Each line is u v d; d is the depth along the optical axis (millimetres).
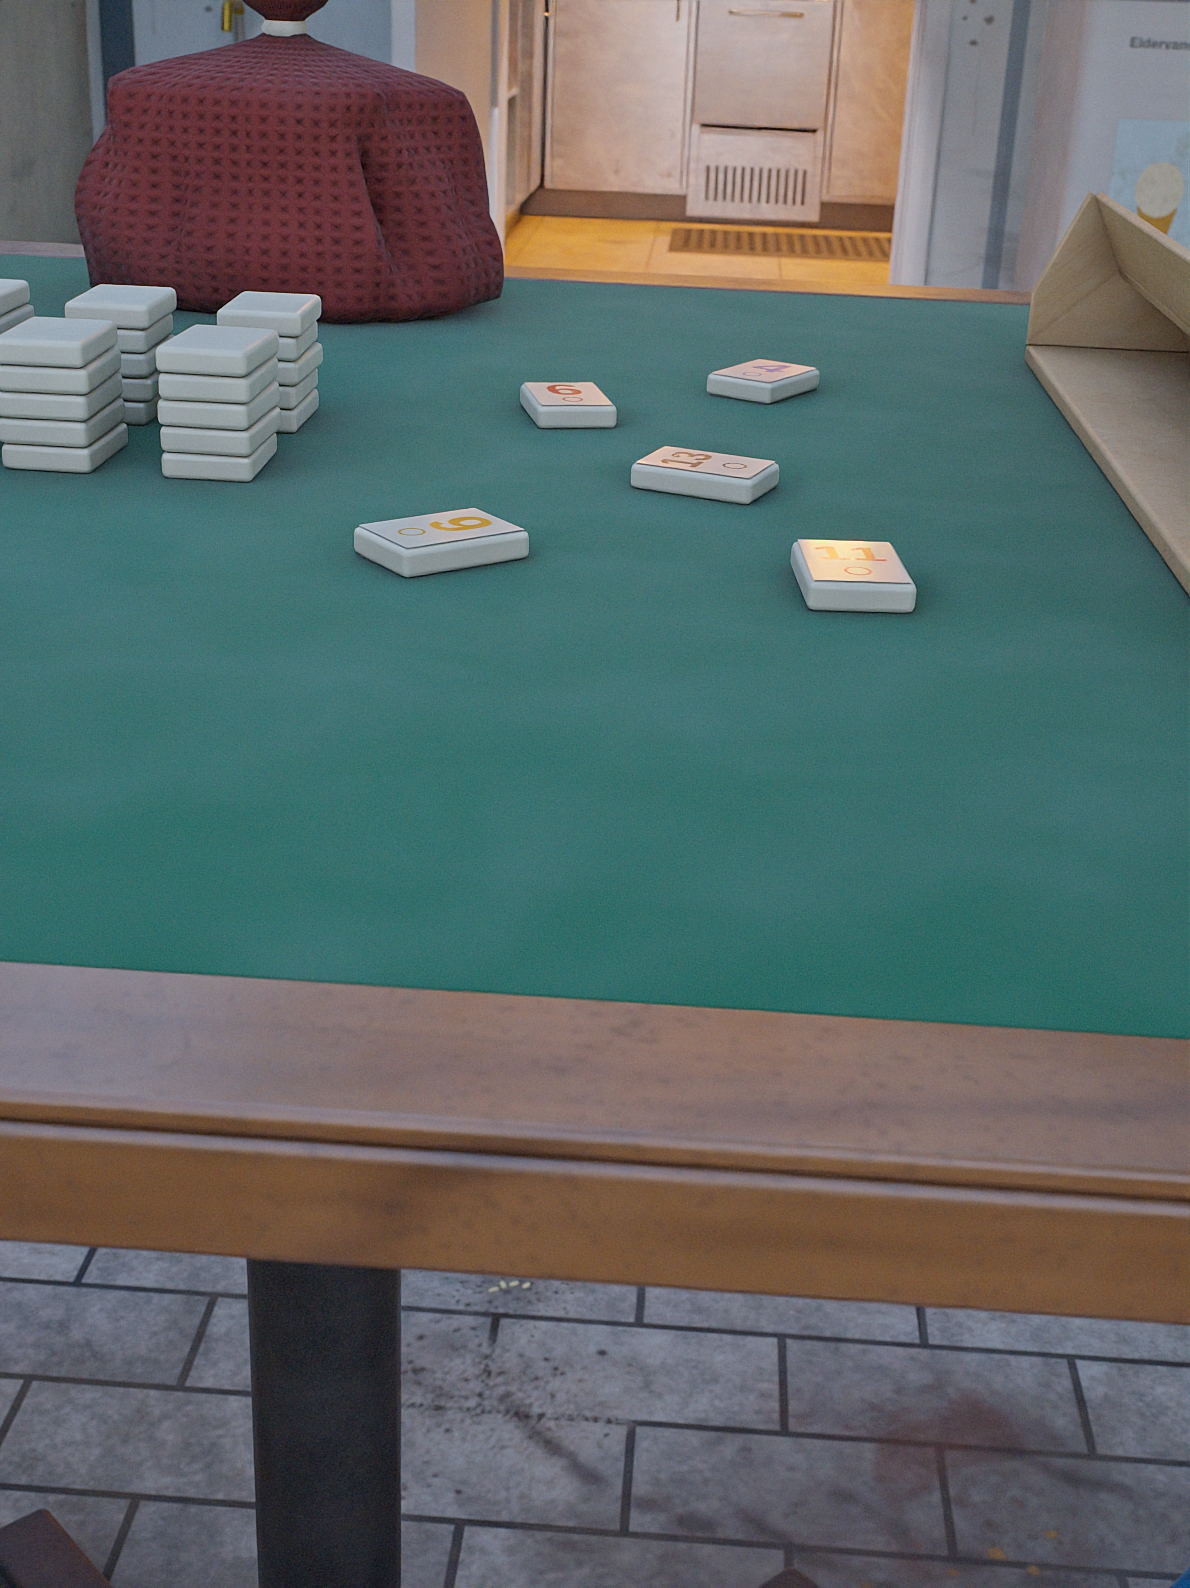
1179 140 3624
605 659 468
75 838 366
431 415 699
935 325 908
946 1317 1418
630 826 381
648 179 6826
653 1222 285
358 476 617
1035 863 372
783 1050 304
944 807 395
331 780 396
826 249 6382
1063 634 499
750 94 6700
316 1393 769
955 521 595
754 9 6596
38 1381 1318
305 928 337
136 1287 1413
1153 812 397
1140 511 594
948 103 4169
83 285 918
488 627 487
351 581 517
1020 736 433
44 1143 287
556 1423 1301
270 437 629
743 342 851
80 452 603
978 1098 293
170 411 596
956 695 455
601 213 6946
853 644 486
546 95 7334
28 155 3907
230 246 839
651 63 6679
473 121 867
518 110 6141
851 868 367
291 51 839
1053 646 490
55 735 412
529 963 328
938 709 446
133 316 652
